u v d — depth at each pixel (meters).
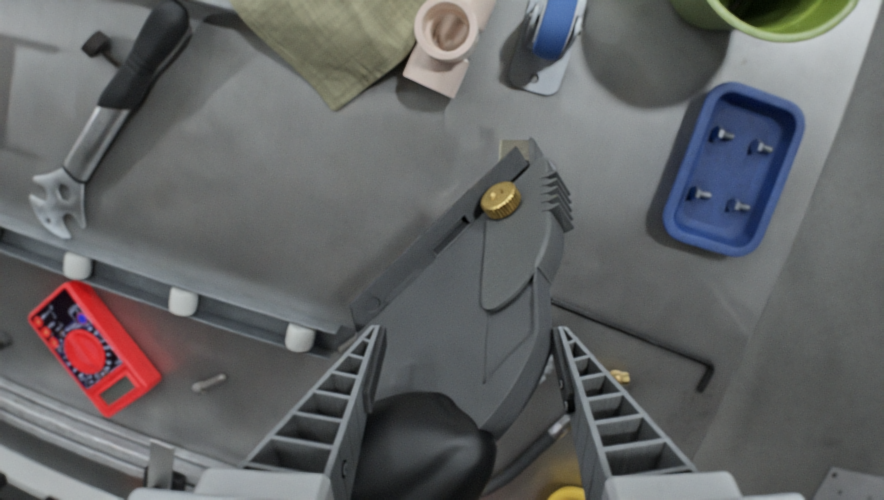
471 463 0.145
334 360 0.467
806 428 1.385
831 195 1.233
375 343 0.165
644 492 0.102
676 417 0.465
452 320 0.189
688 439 0.470
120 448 0.471
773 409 1.375
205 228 0.444
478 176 0.423
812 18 0.297
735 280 0.433
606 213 0.425
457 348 0.179
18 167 0.440
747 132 0.400
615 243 0.430
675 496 0.101
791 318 1.312
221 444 0.496
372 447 0.145
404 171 0.425
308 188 0.432
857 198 1.231
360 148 0.422
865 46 0.383
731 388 1.365
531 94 0.406
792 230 0.420
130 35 0.408
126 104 0.400
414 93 0.410
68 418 0.489
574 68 0.400
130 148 0.431
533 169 0.222
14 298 0.472
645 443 0.120
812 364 1.339
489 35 0.397
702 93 0.399
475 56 0.401
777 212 0.418
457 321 0.188
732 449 1.409
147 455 0.474
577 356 0.164
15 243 0.456
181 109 0.421
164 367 0.479
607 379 0.146
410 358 0.188
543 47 0.341
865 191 1.226
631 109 0.405
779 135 0.396
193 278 0.456
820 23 0.284
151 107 0.422
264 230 0.442
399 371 0.187
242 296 0.454
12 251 0.444
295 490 0.102
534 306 0.172
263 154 0.427
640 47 0.394
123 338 0.464
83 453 0.474
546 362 0.167
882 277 1.274
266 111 0.418
